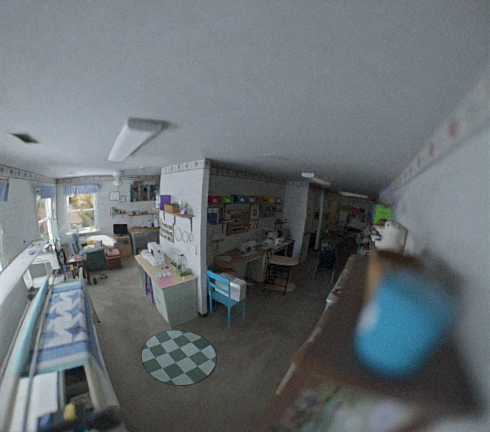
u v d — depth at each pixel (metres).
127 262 3.985
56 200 2.605
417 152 0.548
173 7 0.117
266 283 3.440
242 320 2.542
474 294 0.096
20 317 0.544
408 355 0.107
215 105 0.641
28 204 1.123
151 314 2.324
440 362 0.084
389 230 0.493
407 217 0.802
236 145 1.403
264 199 3.949
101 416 0.237
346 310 0.317
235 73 0.391
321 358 0.196
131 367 1.212
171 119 0.774
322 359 0.193
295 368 0.210
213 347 1.891
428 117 0.259
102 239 3.925
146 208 4.941
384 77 0.221
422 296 0.138
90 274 2.891
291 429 0.571
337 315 0.305
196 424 0.741
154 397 0.931
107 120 0.598
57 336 0.508
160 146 1.375
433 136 0.316
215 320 2.485
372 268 0.365
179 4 0.113
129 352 1.426
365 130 0.606
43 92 0.181
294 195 4.791
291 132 0.926
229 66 0.352
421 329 0.103
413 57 0.111
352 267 0.564
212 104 0.630
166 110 0.649
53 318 0.617
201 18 0.158
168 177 2.773
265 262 3.789
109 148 1.155
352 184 3.021
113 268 3.485
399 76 0.187
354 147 0.909
